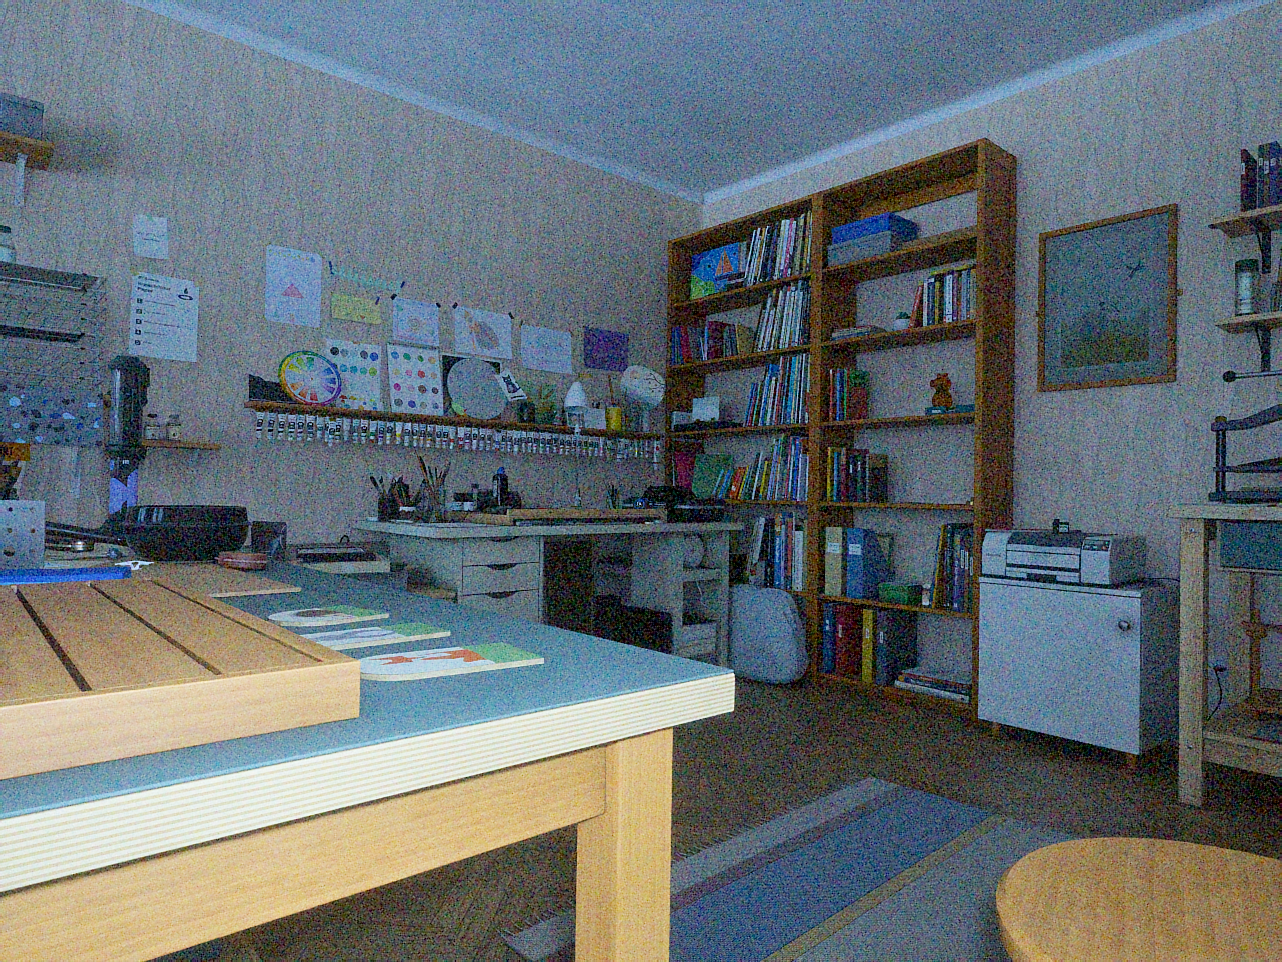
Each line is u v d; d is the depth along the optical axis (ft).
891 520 12.275
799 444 12.465
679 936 5.147
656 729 1.554
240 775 1.063
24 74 8.625
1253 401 8.922
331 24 9.867
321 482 10.700
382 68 10.884
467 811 1.429
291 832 1.231
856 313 12.823
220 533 3.629
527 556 9.985
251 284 10.124
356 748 1.169
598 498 13.785
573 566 13.299
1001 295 10.645
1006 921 1.730
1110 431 10.005
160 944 1.116
